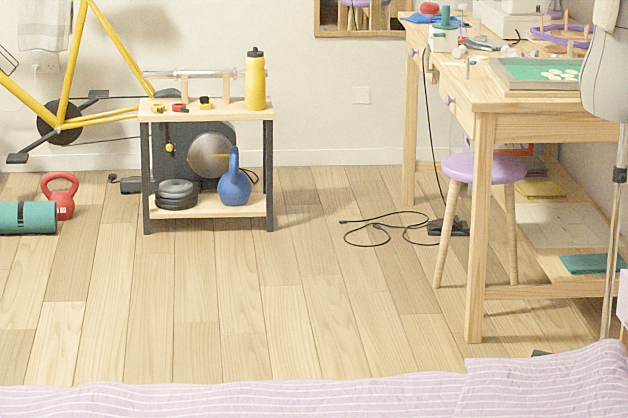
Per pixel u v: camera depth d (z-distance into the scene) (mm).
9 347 3752
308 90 5302
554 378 2476
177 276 4275
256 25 5190
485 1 4507
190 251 4486
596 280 3788
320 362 3689
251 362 3685
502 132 3608
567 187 4588
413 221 4789
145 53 5189
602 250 4011
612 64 3128
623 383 2435
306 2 5175
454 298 4124
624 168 3321
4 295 4109
